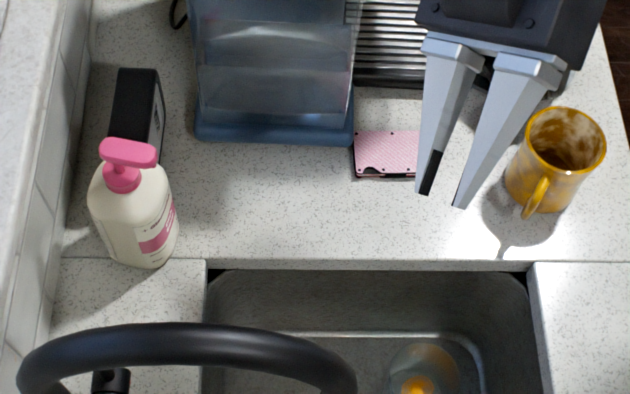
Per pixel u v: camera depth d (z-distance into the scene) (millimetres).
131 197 702
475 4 474
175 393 744
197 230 827
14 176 588
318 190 857
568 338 788
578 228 849
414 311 951
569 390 762
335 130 860
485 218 850
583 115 808
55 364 418
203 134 857
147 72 813
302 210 844
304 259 819
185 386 748
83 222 826
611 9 2225
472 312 946
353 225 838
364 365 982
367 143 875
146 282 797
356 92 923
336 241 828
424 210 851
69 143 833
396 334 1002
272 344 415
